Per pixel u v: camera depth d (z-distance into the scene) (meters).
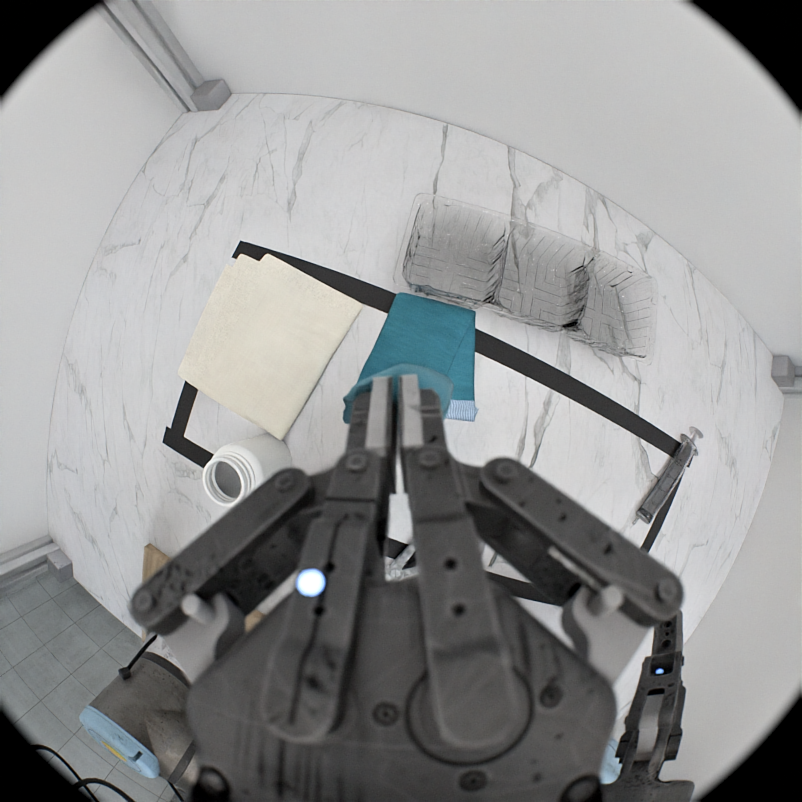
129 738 0.094
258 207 0.279
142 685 0.155
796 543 0.168
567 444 0.280
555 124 0.208
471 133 0.270
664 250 0.269
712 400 0.273
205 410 0.287
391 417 0.099
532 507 0.066
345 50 0.189
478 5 0.105
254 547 0.067
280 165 0.276
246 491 0.205
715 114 0.085
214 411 0.287
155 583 0.054
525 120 0.222
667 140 0.147
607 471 0.280
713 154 0.121
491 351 0.279
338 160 0.275
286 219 0.279
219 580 0.060
